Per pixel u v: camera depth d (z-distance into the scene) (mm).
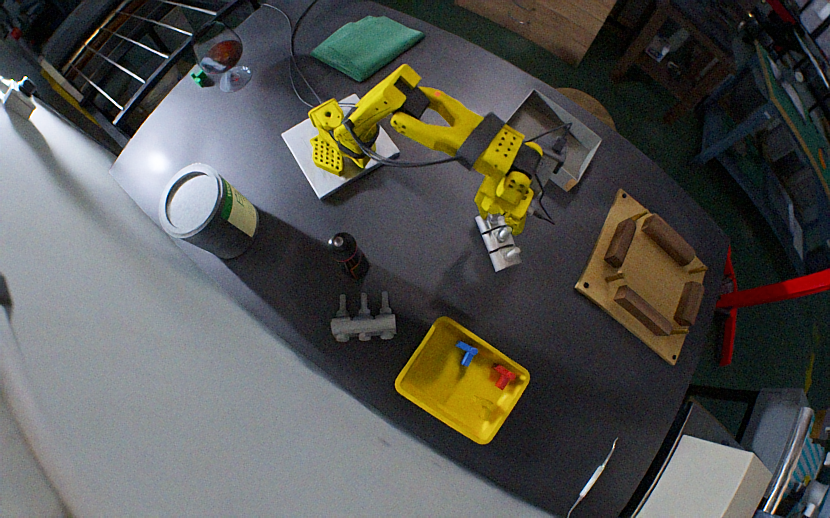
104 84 748
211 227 394
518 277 500
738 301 1040
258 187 530
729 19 733
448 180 530
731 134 1054
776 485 243
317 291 496
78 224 257
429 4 1650
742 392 732
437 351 475
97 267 229
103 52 663
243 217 458
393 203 522
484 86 569
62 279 165
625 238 466
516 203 343
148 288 291
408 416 461
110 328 179
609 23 1649
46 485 52
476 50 589
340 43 578
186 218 386
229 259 506
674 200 529
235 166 538
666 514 364
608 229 503
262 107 562
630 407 457
